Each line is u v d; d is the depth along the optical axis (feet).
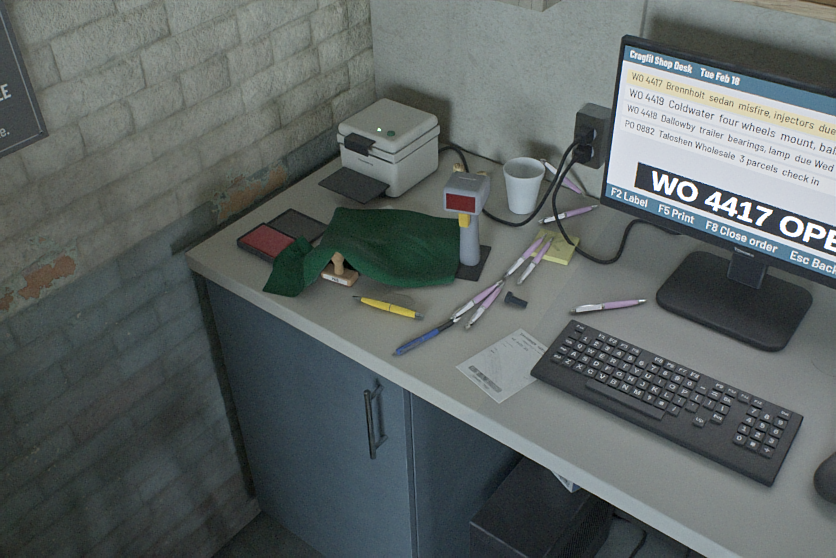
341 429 5.230
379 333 4.513
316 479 5.852
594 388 4.082
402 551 5.578
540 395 4.128
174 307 5.448
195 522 6.491
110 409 5.331
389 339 4.474
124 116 4.608
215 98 5.085
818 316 4.526
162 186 5.003
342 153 5.601
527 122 5.541
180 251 5.335
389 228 5.213
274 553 6.881
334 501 5.851
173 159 4.998
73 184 4.507
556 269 4.905
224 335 5.593
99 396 5.219
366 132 5.386
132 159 4.756
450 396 4.139
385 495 5.315
